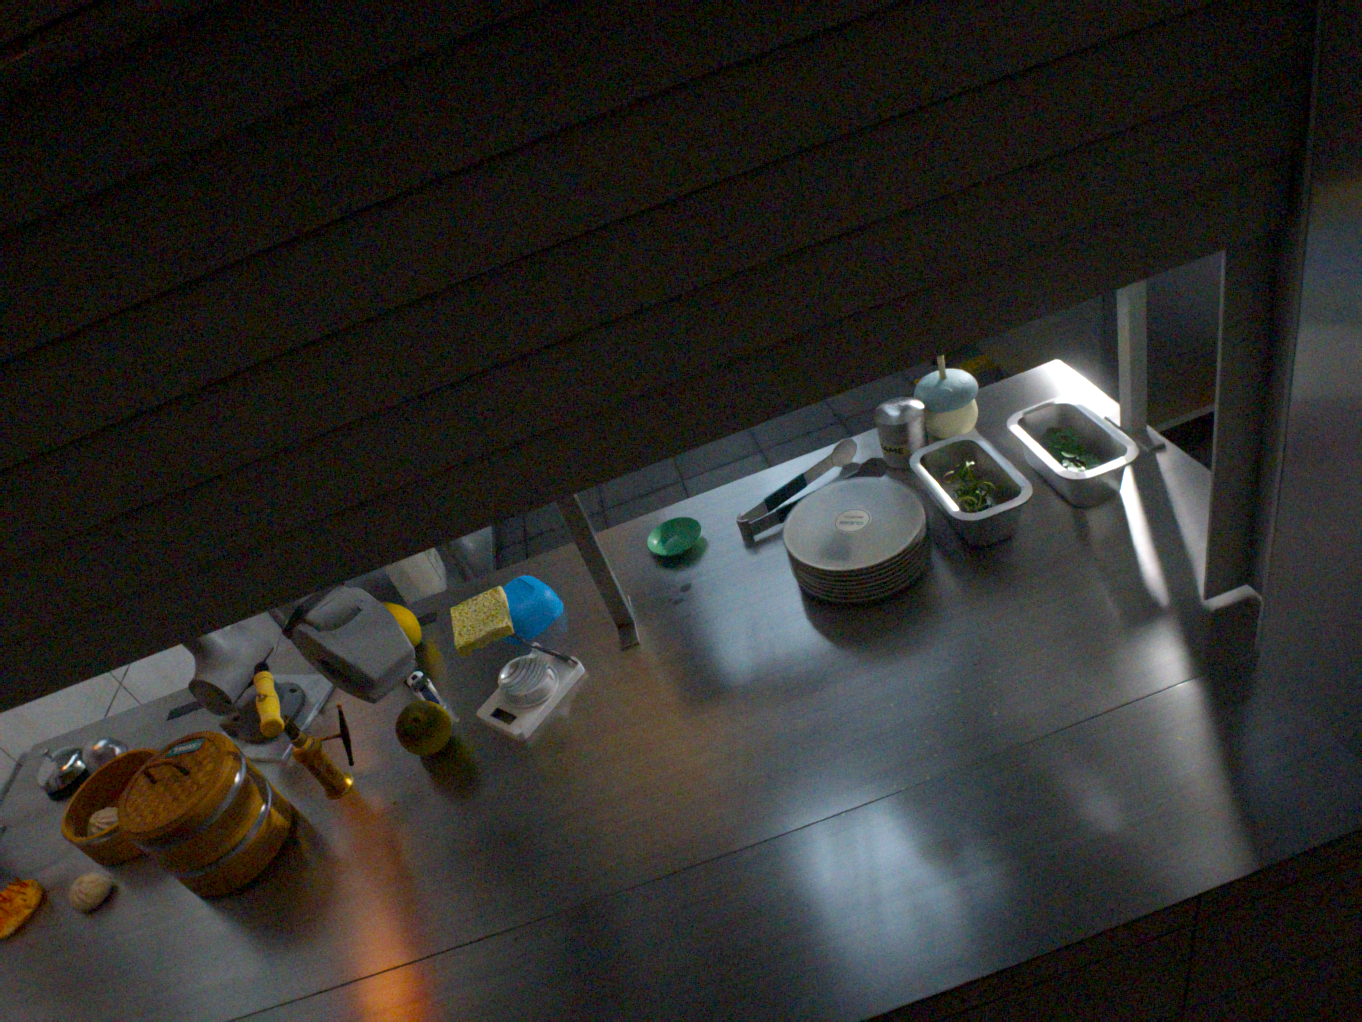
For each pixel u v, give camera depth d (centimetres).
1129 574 96.4
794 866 81.5
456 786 103.7
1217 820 71.8
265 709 98.6
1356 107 49.6
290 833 105.9
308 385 57.4
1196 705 80.8
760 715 97.8
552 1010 77.6
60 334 51.0
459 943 86.5
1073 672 88.8
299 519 63.6
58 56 32.4
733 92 51.3
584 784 97.9
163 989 92.8
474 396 60.8
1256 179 63.0
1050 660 90.9
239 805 98.7
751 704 99.5
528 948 83.3
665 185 53.6
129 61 43.5
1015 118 55.8
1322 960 88.2
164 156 46.2
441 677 120.7
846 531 107.1
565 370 61.0
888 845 80.1
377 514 65.5
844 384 66.4
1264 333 72.4
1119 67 55.1
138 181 47.4
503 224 53.2
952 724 88.7
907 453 122.5
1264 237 67.3
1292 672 76.8
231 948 94.6
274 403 57.6
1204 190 62.7
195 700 135.2
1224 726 78.2
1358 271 54.1
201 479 59.6
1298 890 77.6
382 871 96.8
